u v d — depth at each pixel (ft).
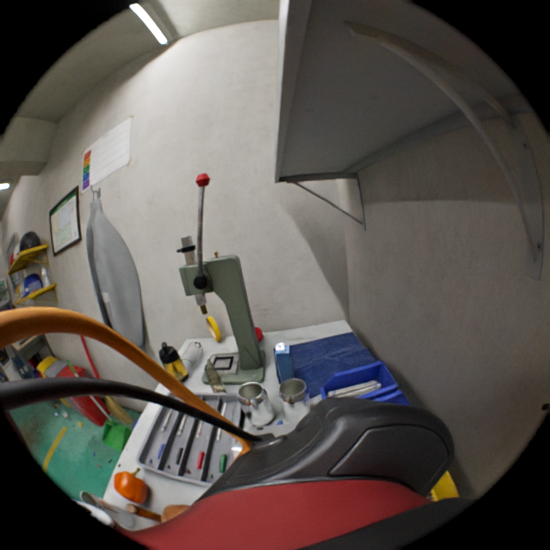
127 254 2.503
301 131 0.817
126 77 1.533
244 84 1.909
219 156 2.232
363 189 1.665
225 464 0.861
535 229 0.181
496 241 0.417
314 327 2.672
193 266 1.662
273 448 0.199
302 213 2.448
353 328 2.653
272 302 2.735
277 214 2.447
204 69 1.753
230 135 2.155
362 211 1.789
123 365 3.106
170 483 0.609
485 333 0.491
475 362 0.526
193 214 2.419
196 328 2.832
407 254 1.192
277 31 1.459
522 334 0.254
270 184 2.349
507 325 0.354
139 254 2.529
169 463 0.793
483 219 0.471
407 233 1.145
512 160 0.196
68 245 2.367
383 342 1.702
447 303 0.806
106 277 2.224
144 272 2.600
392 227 1.330
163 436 1.059
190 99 1.935
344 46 0.201
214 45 1.546
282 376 1.563
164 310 2.756
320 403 0.249
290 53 0.215
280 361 1.517
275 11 0.997
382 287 1.666
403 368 1.291
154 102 1.876
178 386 0.218
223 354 2.242
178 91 1.861
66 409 2.443
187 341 2.707
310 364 1.852
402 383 1.278
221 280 1.696
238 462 0.184
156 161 2.191
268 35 1.507
